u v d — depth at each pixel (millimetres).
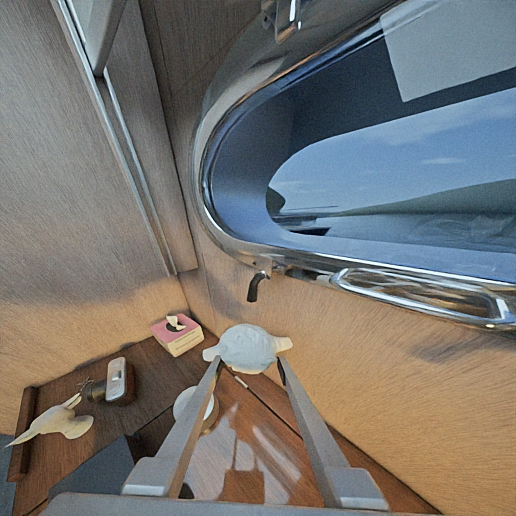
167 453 70
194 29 152
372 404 236
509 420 138
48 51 228
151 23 178
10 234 283
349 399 266
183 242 342
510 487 164
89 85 178
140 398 401
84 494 51
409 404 195
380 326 172
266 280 259
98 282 407
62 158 280
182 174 270
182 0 147
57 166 281
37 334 377
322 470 66
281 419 363
